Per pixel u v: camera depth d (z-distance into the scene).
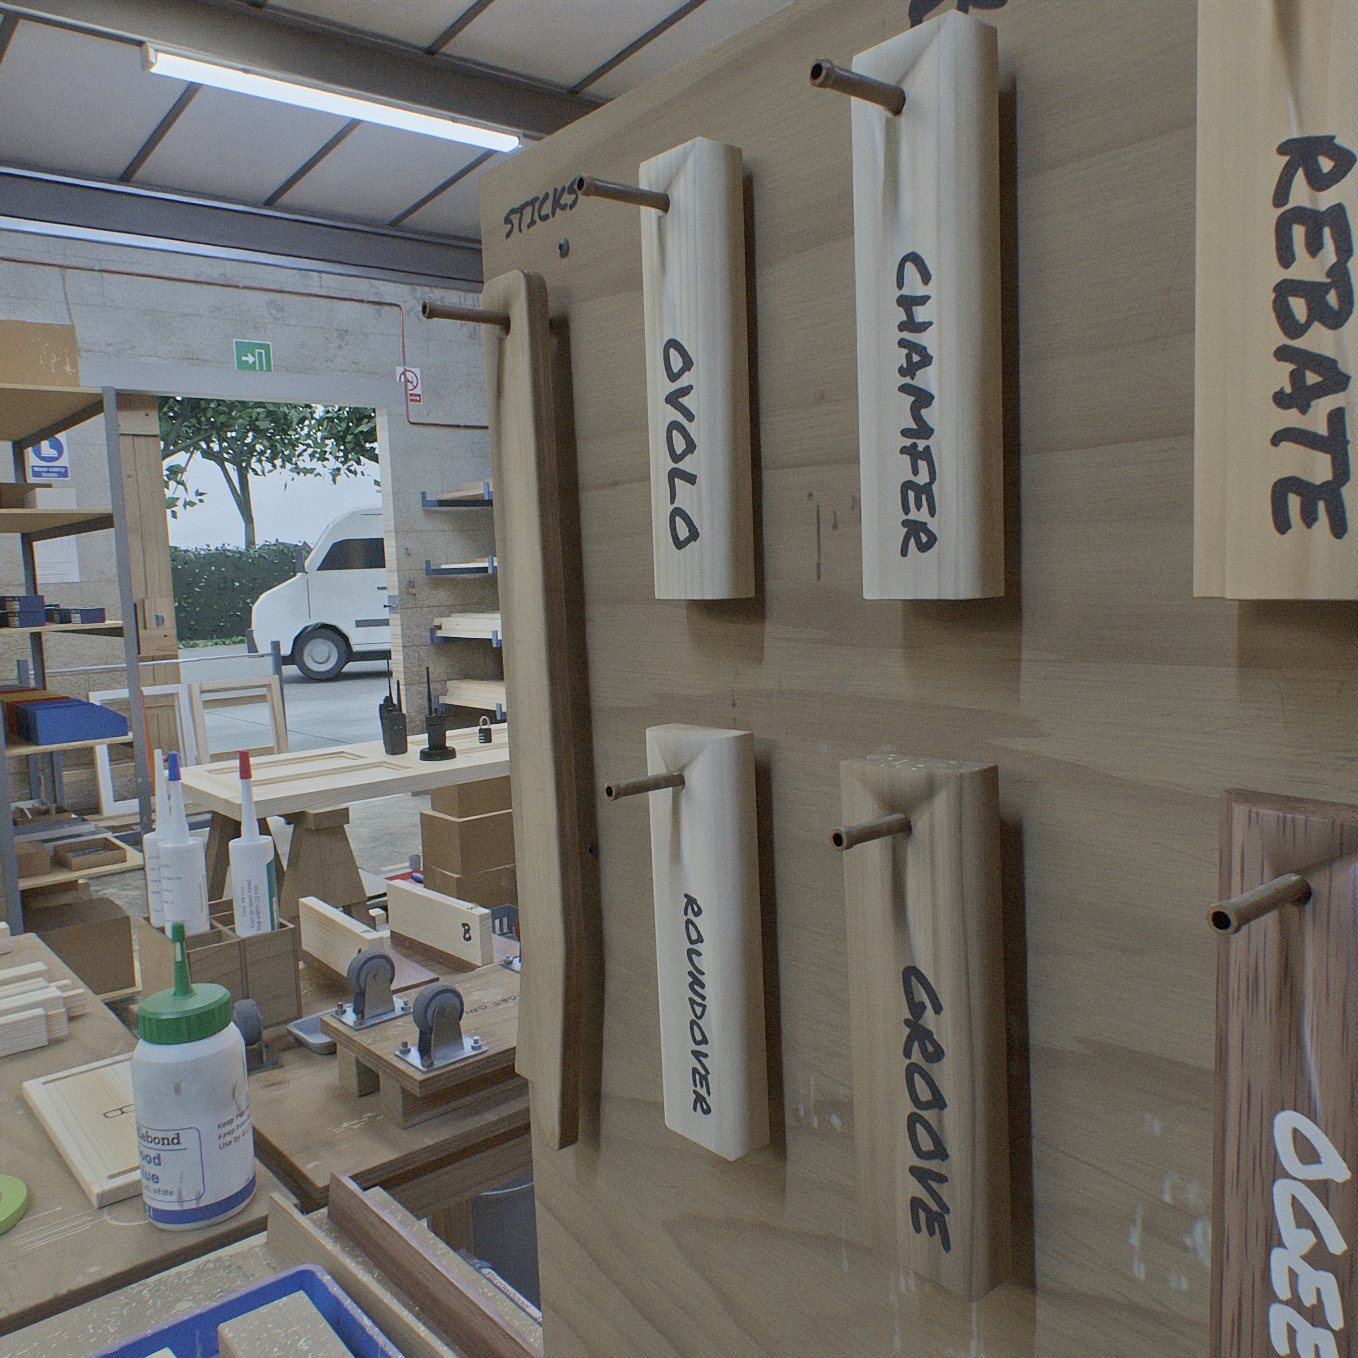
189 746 5.838
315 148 5.587
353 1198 0.933
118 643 5.848
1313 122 0.245
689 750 0.430
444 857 4.249
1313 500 0.252
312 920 1.563
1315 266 0.248
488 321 0.503
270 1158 1.199
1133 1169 0.339
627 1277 0.549
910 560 0.343
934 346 0.329
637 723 0.502
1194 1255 0.327
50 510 3.263
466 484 6.747
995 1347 0.385
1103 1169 0.347
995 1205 0.352
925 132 0.325
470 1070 1.113
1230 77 0.257
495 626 6.399
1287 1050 0.276
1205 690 0.309
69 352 3.384
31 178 5.496
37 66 4.626
